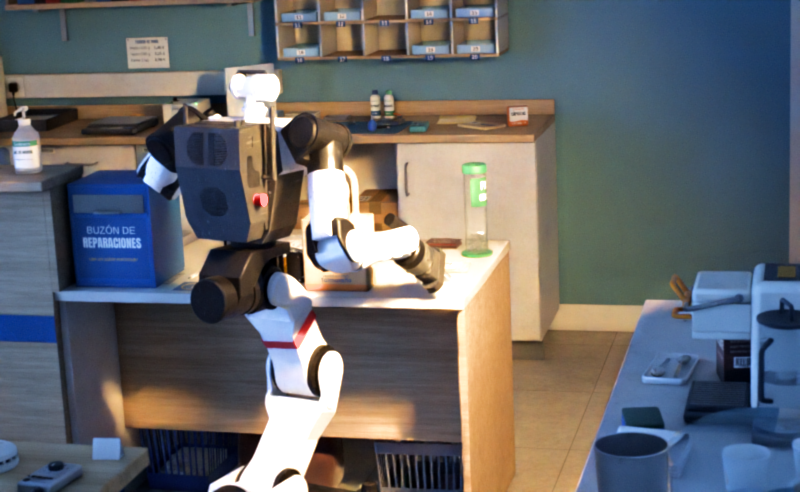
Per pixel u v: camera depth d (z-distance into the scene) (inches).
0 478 111.61
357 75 259.84
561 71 251.42
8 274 179.63
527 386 232.62
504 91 254.41
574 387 231.12
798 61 242.04
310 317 167.19
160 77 266.33
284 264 173.06
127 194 176.43
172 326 191.51
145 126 256.07
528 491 192.90
